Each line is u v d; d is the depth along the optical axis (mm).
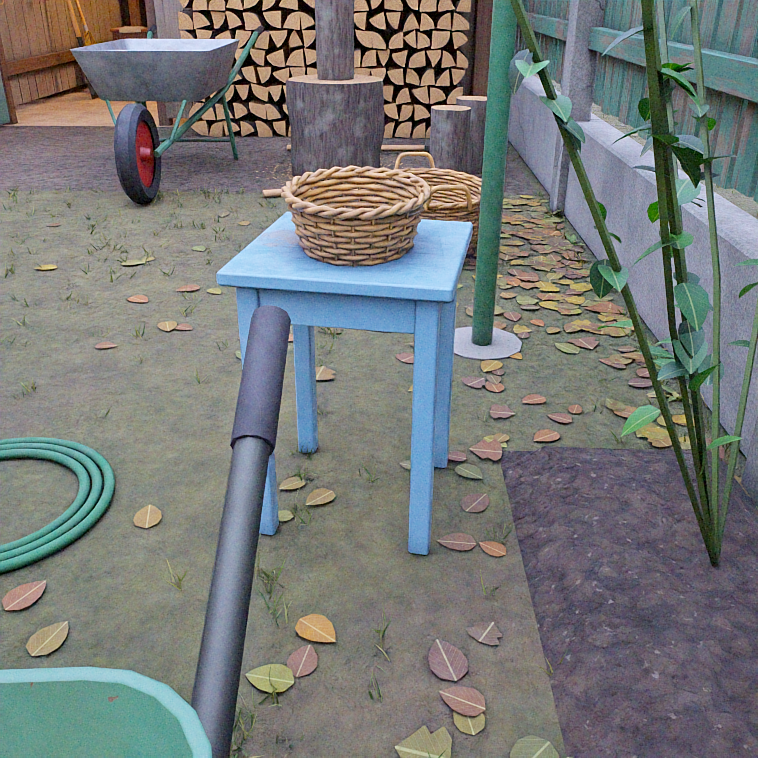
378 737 922
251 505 543
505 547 1234
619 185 2284
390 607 1114
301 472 1421
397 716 948
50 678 269
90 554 1215
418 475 1149
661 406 941
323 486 1382
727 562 1103
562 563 1143
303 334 1364
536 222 2910
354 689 984
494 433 1548
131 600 1125
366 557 1211
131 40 3725
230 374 1777
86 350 1890
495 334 1974
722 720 862
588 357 1866
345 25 3312
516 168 3790
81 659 1026
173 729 256
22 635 1063
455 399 1674
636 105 2325
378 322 1060
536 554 1196
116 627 1077
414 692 980
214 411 1623
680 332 779
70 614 1099
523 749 904
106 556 1211
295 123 3462
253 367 614
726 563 1101
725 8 1712
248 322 1089
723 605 1022
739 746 834
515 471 1399
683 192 736
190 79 3145
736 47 1655
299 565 1194
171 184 3459
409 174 1185
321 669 1013
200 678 470
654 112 637
